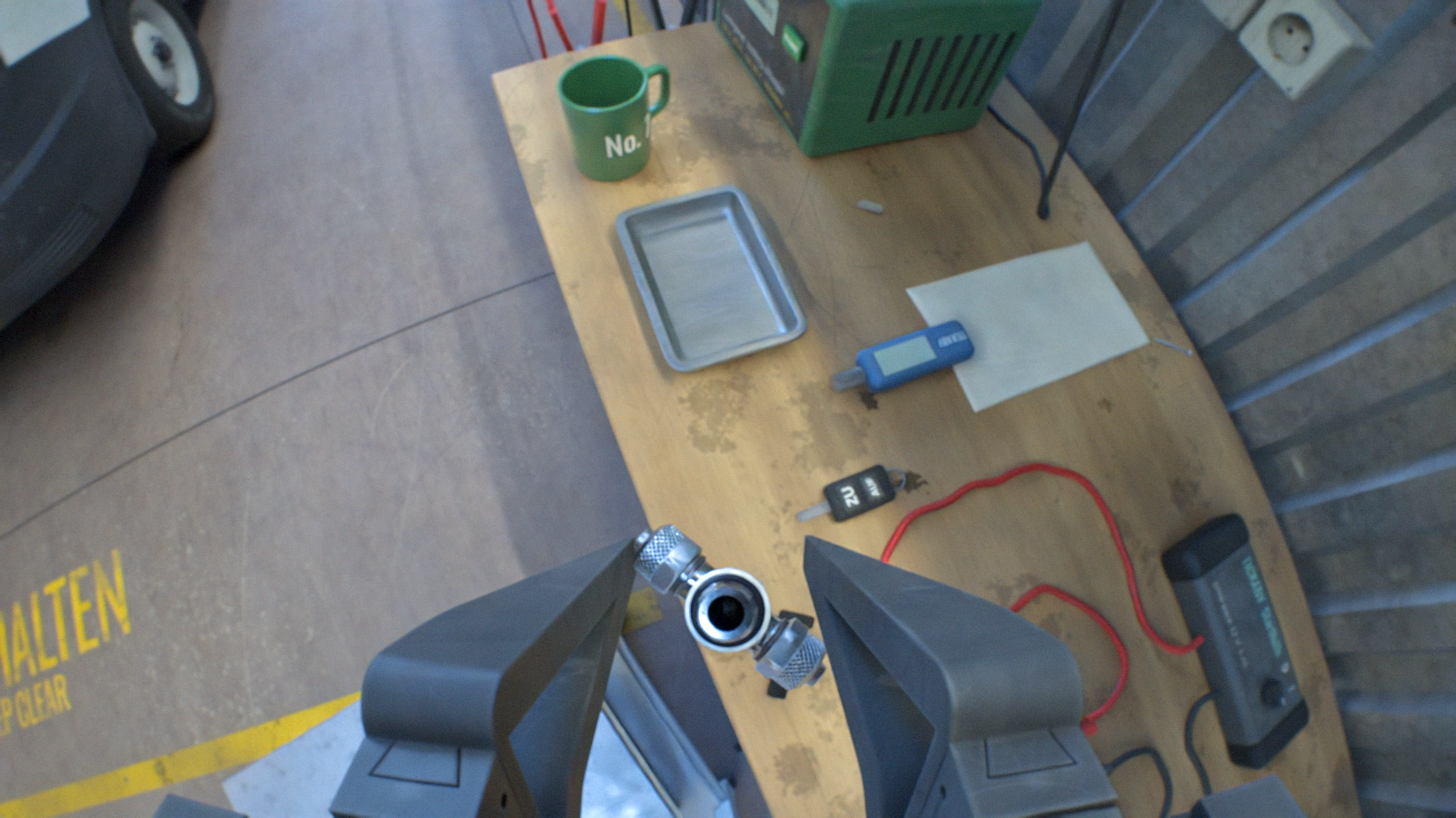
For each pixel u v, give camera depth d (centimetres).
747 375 49.0
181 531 125.5
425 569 129.2
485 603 9.3
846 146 54.0
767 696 42.7
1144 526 48.1
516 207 155.3
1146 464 49.7
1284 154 36.9
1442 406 30.4
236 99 164.8
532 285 149.1
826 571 12.4
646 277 49.8
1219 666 42.1
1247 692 40.4
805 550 14.3
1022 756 6.5
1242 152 39.7
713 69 58.3
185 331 139.8
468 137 161.6
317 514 130.2
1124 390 51.5
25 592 114.8
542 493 135.6
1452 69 19.9
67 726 107.1
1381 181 28.6
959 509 47.3
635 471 46.3
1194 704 43.0
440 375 141.3
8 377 130.9
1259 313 45.1
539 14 179.1
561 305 148.1
